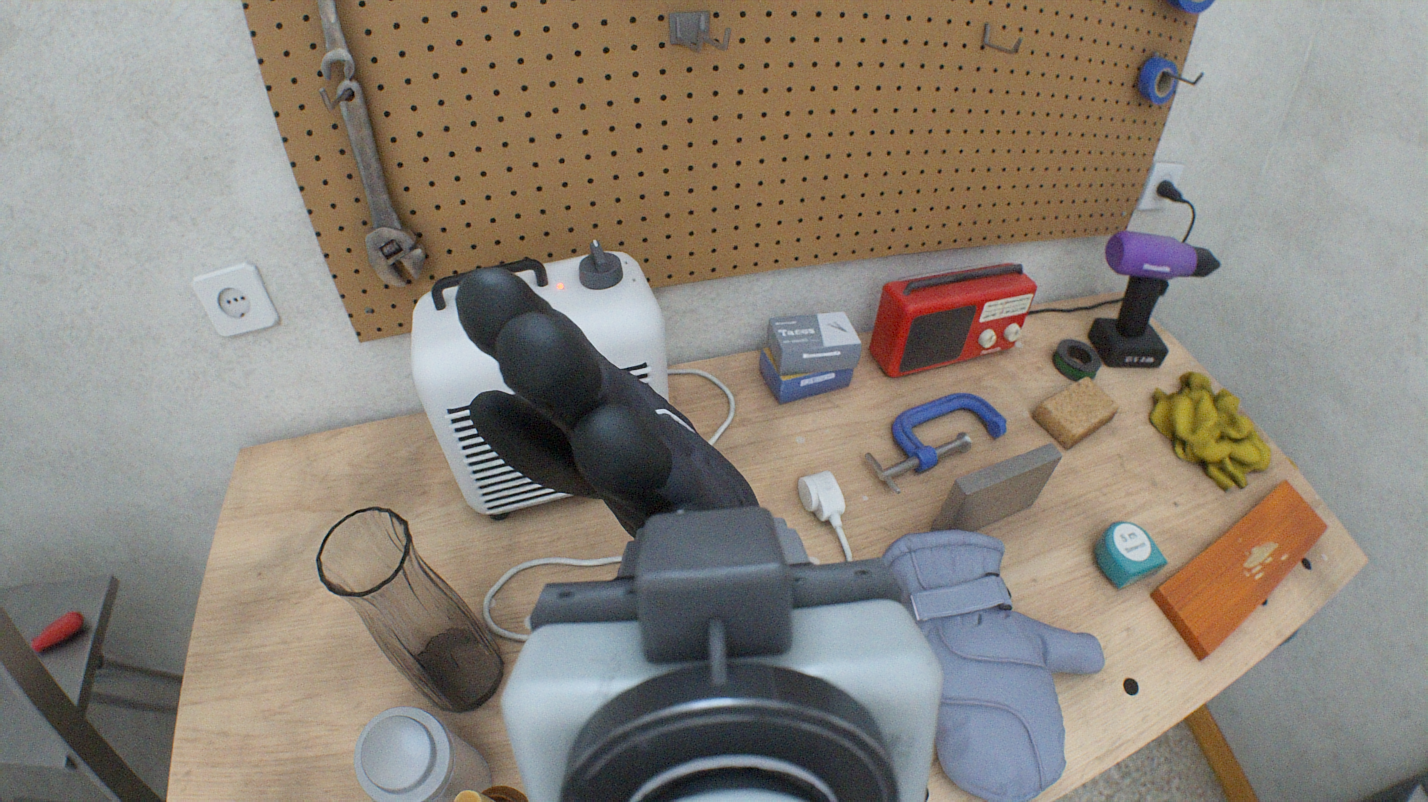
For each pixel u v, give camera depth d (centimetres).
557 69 49.1
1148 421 69.4
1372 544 69.1
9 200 37.8
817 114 58.3
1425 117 48.2
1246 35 61.9
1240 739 97.7
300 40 40.2
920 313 67.7
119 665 53.2
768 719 9.8
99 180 41.6
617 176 57.9
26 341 47.8
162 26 35.7
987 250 80.1
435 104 48.0
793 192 64.2
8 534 64.0
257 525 58.5
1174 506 59.5
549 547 58.2
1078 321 84.8
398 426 69.7
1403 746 57.0
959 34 54.8
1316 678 79.5
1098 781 108.0
